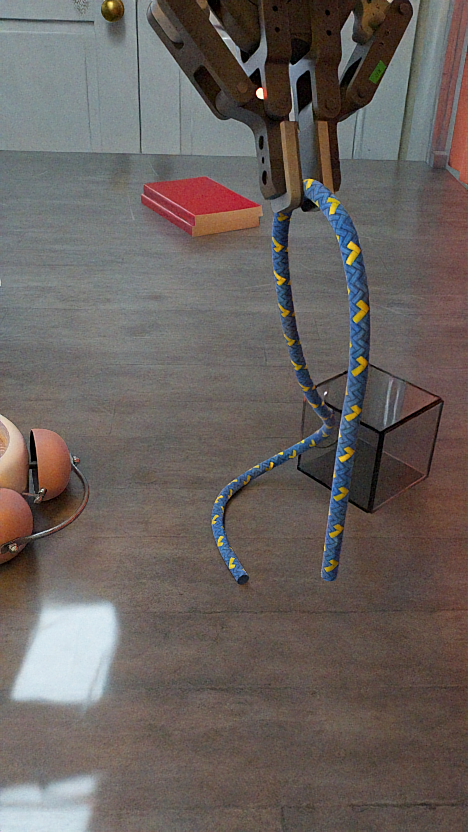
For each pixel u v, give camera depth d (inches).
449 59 56.02
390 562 21.69
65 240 42.90
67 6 74.68
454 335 34.27
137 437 26.58
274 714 17.35
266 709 17.45
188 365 31.09
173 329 33.83
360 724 17.20
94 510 23.19
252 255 41.89
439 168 59.09
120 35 76.18
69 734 16.75
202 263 40.64
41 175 53.79
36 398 28.54
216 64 13.14
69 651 18.66
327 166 14.01
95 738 16.69
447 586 20.97
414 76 79.07
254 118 13.83
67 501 23.51
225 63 13.20
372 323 35.05
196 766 16.21
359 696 17.84
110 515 23.02
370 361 31.91
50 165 56.09
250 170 56.78
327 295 37.59
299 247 43.21
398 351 32.77
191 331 33.73
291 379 30.40
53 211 47.15
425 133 76.61
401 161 60.58
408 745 16.80
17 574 20.80
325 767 16.29
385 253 42.85
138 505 23.46
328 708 17.53
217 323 34.50
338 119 14.24
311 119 14.10
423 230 46.45
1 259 40.16
